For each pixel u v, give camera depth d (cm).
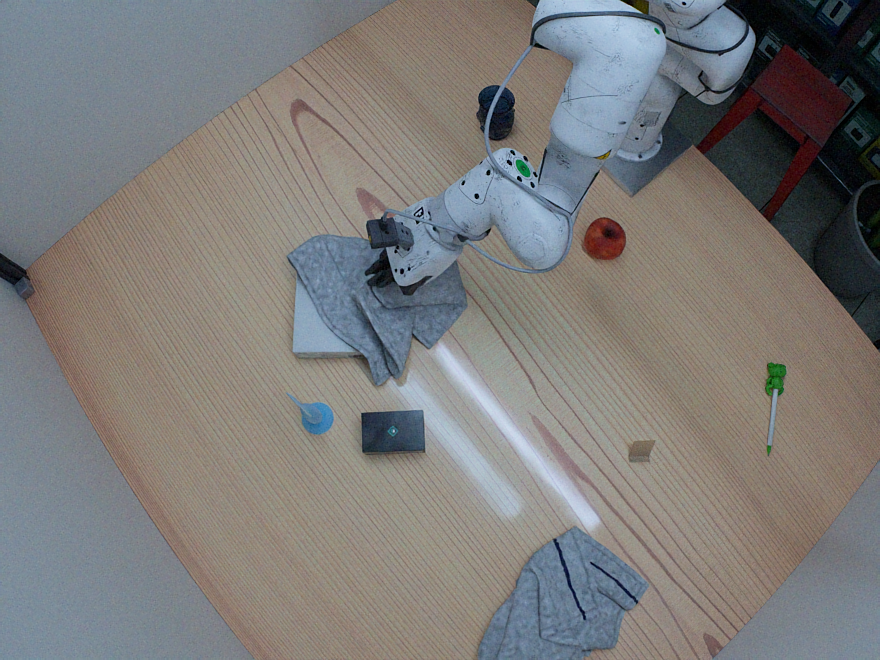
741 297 105.4
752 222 109.6
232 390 101.1
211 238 108.8
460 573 93.1
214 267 107.2
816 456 97.3
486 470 97.6
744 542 93.6
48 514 65.9
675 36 74.8
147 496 96.1
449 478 97.2
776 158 205.6
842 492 95.3
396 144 113.8
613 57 57.8
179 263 107.5
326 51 120.3
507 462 97.9
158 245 108.5
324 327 99.4
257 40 107.2
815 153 159.6
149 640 66.2
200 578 92.5
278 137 114.5
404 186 111.3
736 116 173.5
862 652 59.0
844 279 178.5
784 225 198.0
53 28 74.0
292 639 90.0
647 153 110.3
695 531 94.3
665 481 96.7
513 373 101.9
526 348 103.0
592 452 98.2
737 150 206.1
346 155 113.2
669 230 109.0
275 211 110.1
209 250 108.1
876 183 165.4
